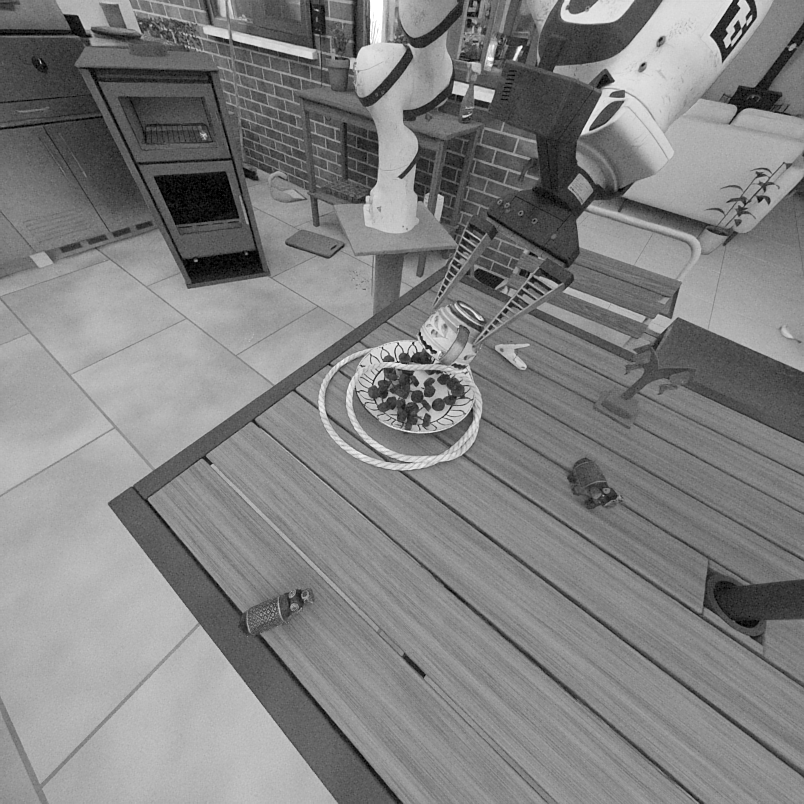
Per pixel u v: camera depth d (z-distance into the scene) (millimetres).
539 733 322
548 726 326
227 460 476
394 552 415
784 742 332
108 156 1880
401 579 397
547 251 346
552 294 348
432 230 1017
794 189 3852
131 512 421
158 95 1288
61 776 749
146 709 826
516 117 243
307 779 774
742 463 543
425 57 674
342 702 325
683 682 360
